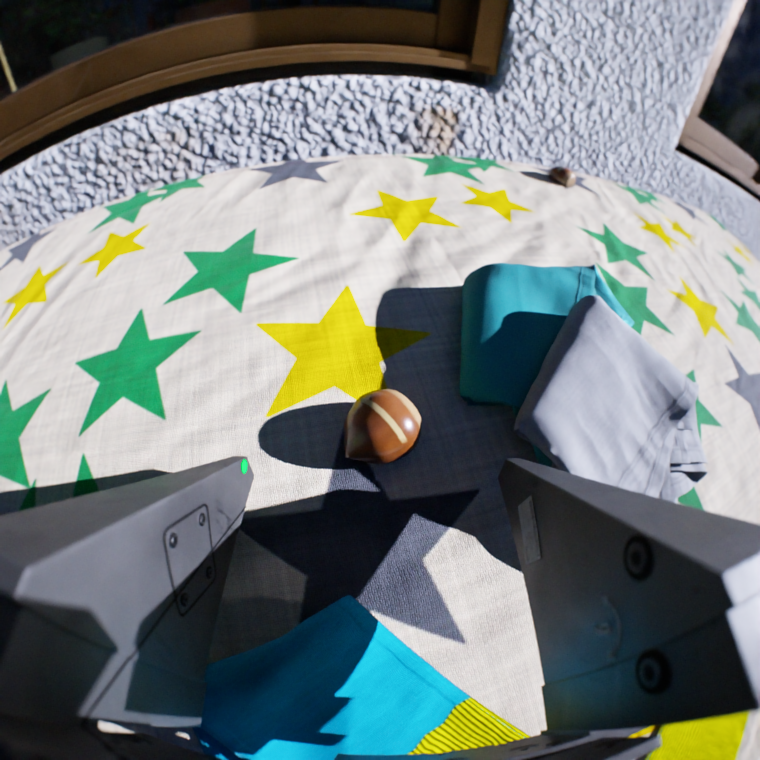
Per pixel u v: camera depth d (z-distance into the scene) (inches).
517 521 3.86
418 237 8.71
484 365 5.66
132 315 6.77
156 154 12.49
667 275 9.36
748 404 6.32
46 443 4.84
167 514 2.46
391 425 4.85
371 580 4.26
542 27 9.92
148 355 6.15
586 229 10.21
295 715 2.90
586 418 4.71
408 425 4.94
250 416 5.56
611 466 4.61
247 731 2.64
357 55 11.33
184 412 5.51
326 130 14.18
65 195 11.81
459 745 2.80
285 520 4.66
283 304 7.04
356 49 11.19
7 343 6.18
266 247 8.20
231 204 9.60
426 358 6.42
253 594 4.02
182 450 5.12
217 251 8.11
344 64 13.41
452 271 7.95
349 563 4.38
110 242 8.62
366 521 4.73
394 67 13.98
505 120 14.90
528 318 6.15
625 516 2.00
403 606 4.07
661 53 9.85
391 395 5.15
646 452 4.76
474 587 4.23
